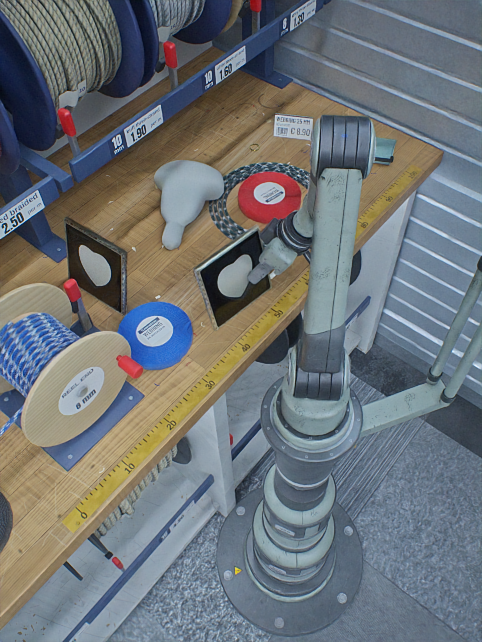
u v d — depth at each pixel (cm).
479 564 174.8
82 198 136.0
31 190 96.3
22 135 111.1
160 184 130.1
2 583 89.6
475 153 140.1
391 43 135.6
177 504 178.0
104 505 96.0
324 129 65.9
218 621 167.6
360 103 152.3
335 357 80.8
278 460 110.9
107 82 113.4
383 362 214.1
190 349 112.4
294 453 95.8
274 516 126.6
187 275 122.6
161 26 112.9
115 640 165.5
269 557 146.6
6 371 93.5
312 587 161.8
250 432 166.2
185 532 173.3
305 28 148.2
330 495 126.8
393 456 194.1
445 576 173.1
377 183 136.8
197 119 151.3
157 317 113.4
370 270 183.6
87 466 99.7
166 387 107.9
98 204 134.8
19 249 127.5
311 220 97.1
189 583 173.4
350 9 136.7
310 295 76.7
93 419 101.1
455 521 181.9
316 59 152.4
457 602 169.1
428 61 132.6
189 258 125.1
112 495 96.8
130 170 141.0
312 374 84.3
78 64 101.2
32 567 90.8
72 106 105.4
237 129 148.8
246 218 131.4
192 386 107.9
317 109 152.7
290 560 144.6
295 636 164.2
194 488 180.7
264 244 126.6
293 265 123.5
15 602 88.3
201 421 133.8
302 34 150.0
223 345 112.7
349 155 66.0
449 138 142.0
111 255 108.3
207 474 162.8
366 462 193.1
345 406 91.6
